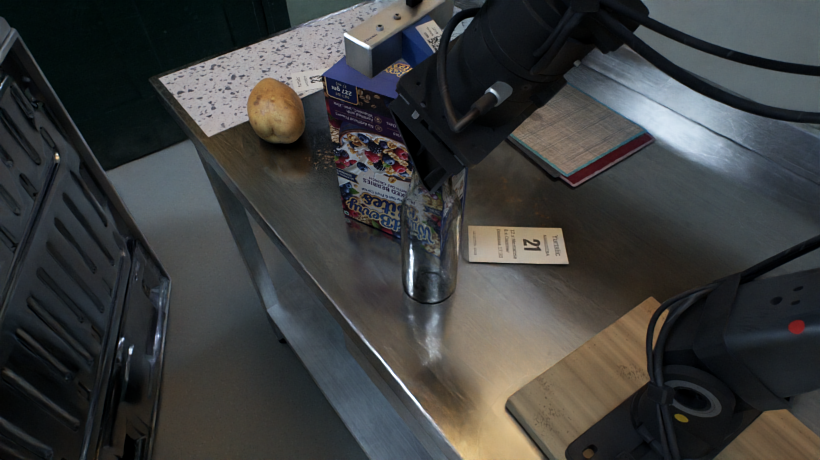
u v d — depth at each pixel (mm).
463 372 505
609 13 248
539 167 704
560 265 591
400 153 517
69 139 1180
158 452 1313
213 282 1670
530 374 502
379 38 330
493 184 683
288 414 1374
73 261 1077
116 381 1177
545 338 528
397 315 549
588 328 535
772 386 314
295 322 1333
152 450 1317
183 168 2047
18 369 849
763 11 645
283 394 1412
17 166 942
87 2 1660
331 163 716
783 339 289
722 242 611
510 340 527
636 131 746
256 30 2053
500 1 262
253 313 1588
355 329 539
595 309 551
